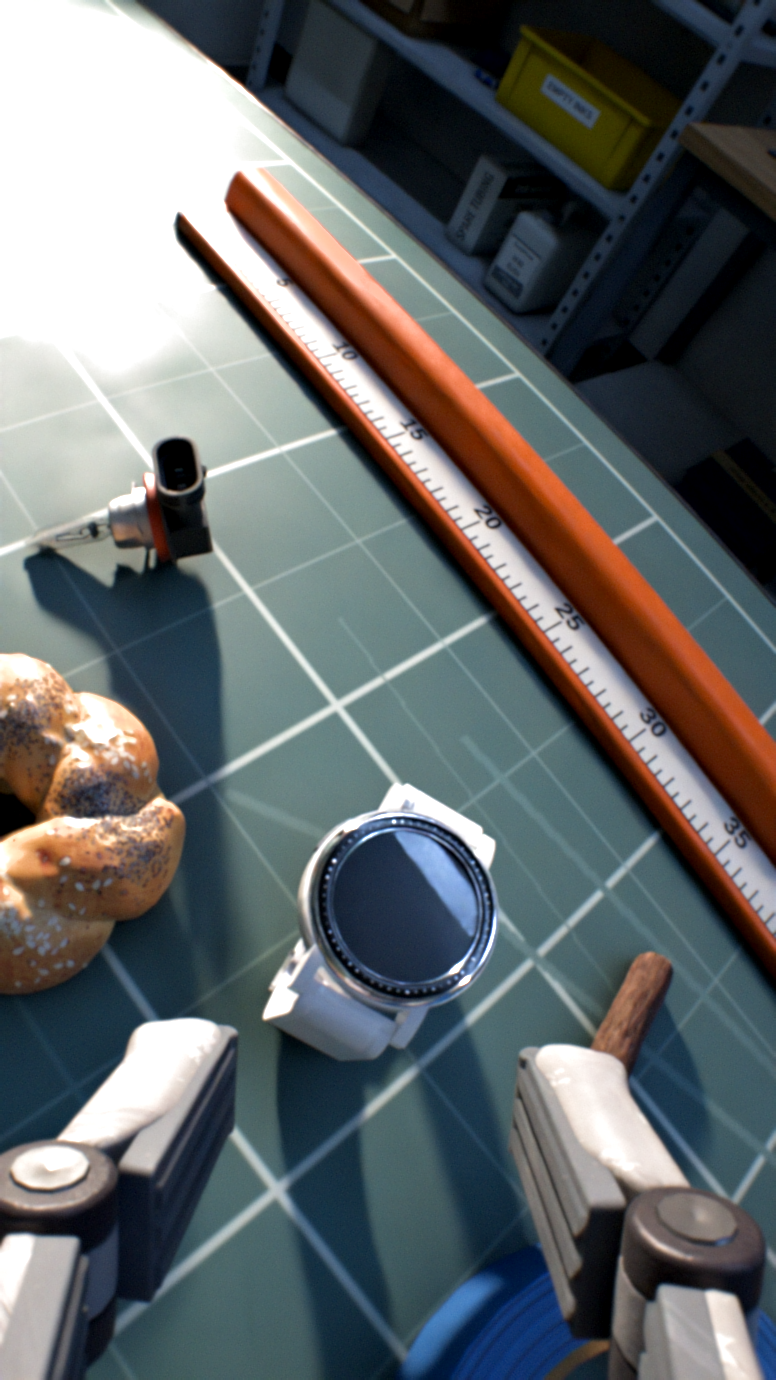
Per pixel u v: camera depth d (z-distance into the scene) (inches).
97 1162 2.56
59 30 17.31
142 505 9.56
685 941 9.99
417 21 66.88
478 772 10.28
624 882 10.15
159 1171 2.67
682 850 10.60
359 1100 7.79
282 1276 6.71
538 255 68.35
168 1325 6.23
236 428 11.98
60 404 11.12
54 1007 7.32
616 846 10.40
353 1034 6.52
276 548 11.05
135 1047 3.62
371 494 12.17
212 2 81.31
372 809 9.54
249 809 9.04
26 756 7.51
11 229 12.80
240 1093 7.47
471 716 10.69
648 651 11.15
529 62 61.04
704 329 74.85
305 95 81.91
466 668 11.07
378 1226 7.19
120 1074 3.34
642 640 11.17
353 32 73.39
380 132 87.21
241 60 89.93
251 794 9.14
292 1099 7.59
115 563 10.09
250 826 8.94
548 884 9.78
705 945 10.06
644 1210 2.44
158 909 8.14
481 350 15.23
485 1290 6.79
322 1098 7.69
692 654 11.02
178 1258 6.53
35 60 16.18
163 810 7.86
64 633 9.37
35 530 9.94
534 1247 7.41
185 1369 6.09
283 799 9.24
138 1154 2.70
